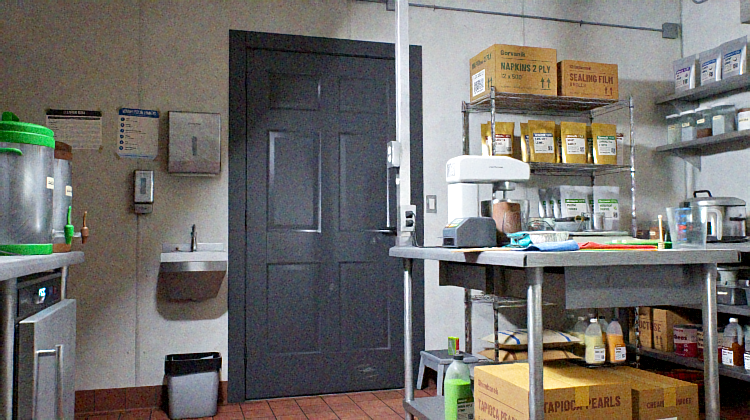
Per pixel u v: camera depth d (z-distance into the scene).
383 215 4.076
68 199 2.266
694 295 2.090
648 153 4.665
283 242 3.882
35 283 1.920
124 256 3.617
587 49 4.558
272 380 3.824
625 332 4.536
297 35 3.950
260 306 3.824
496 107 4.330
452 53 4.256
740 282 3.949
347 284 3.985
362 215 4.034
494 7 4.362
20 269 1.491
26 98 3.512
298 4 3.973
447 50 4.247
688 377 3.655
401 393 3.939
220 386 3.728
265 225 3.856
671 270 2.069
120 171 3.632
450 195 2.838
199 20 3.797
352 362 3.968
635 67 4.668
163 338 3.655
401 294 4.080
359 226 4.028
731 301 3.554
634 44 4.675
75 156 3.569
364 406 3.639
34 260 1.642
